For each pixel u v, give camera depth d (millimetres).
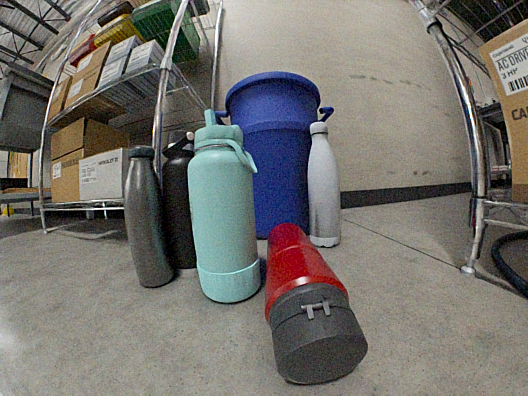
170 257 226
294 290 103
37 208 790
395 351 72
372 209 707
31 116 255
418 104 802
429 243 243
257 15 766
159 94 309
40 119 319
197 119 796
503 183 840
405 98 800
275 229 278
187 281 219
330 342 59
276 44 780
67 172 364
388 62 788
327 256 290
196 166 166
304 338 64
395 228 384
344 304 87
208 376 73
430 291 123
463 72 92
